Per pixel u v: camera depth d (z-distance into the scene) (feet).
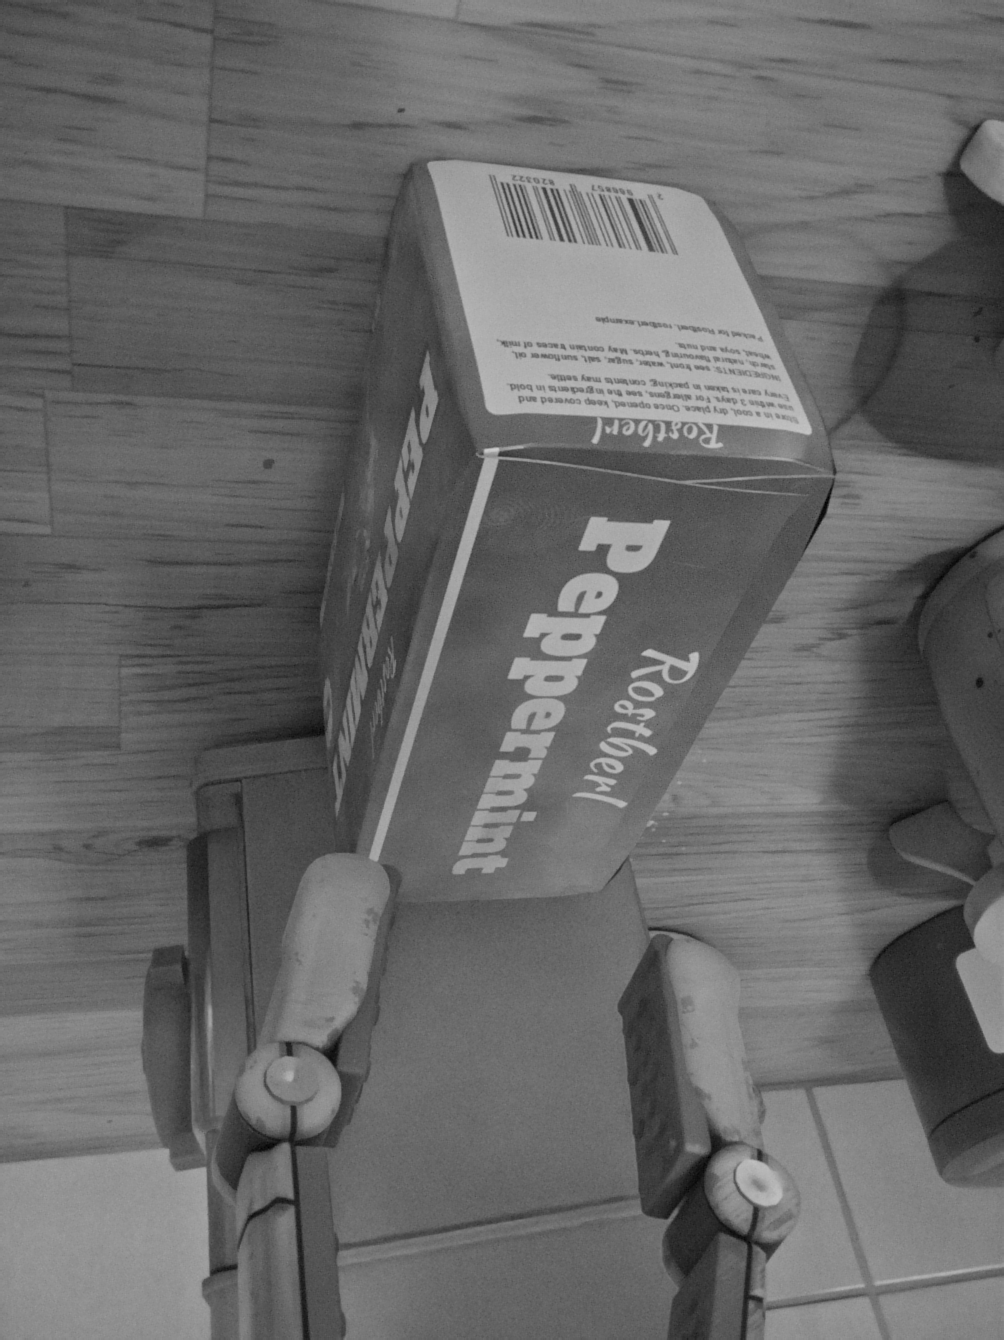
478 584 0.692
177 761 1.206
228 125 0.735
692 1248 0.508
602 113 0.768
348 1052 0.497
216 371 0.867
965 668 1.116
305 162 0.760
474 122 0.758
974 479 1.084
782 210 0.842
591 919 1.076
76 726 1.139
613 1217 0.931
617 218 0.768
